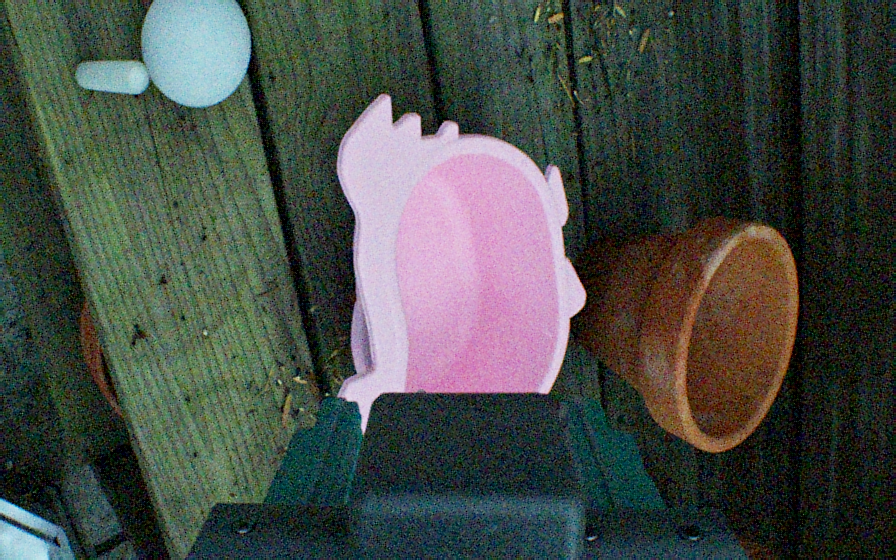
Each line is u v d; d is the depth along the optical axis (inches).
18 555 37.80
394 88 15.19
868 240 18.72
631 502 6.41
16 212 30.93
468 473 4.20
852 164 18.42
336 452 7.61
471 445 4.51
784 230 20.96
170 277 13.53
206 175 13.52
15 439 42.59
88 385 33.81
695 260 15.30
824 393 21.04
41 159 31.06
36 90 11.83
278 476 7.16
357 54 14.62
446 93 15.88
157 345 13.63
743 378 17.65
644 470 6.99
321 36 14.17
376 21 14.70
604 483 6.82
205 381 14.25
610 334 17.27
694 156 22.41
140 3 12.38
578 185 18.32
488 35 16.14
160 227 13.27
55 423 43.61
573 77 17.81
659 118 19.41
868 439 20.40
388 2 14.76
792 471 23.25
